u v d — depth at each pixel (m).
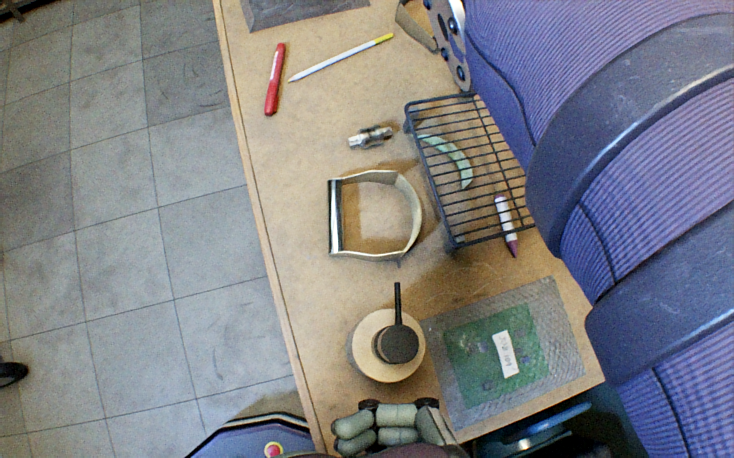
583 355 0.604
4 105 1.476
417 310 0.596
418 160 0.656
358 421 0.234
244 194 1.493
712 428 0.052
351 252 0.568
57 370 1.254
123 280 1.365
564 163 0.080
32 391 1.220
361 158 0.647
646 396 0.068
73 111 1.503
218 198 1.478
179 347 1.332
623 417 0.919
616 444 0.959
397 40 0.714
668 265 0.061
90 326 1.310
